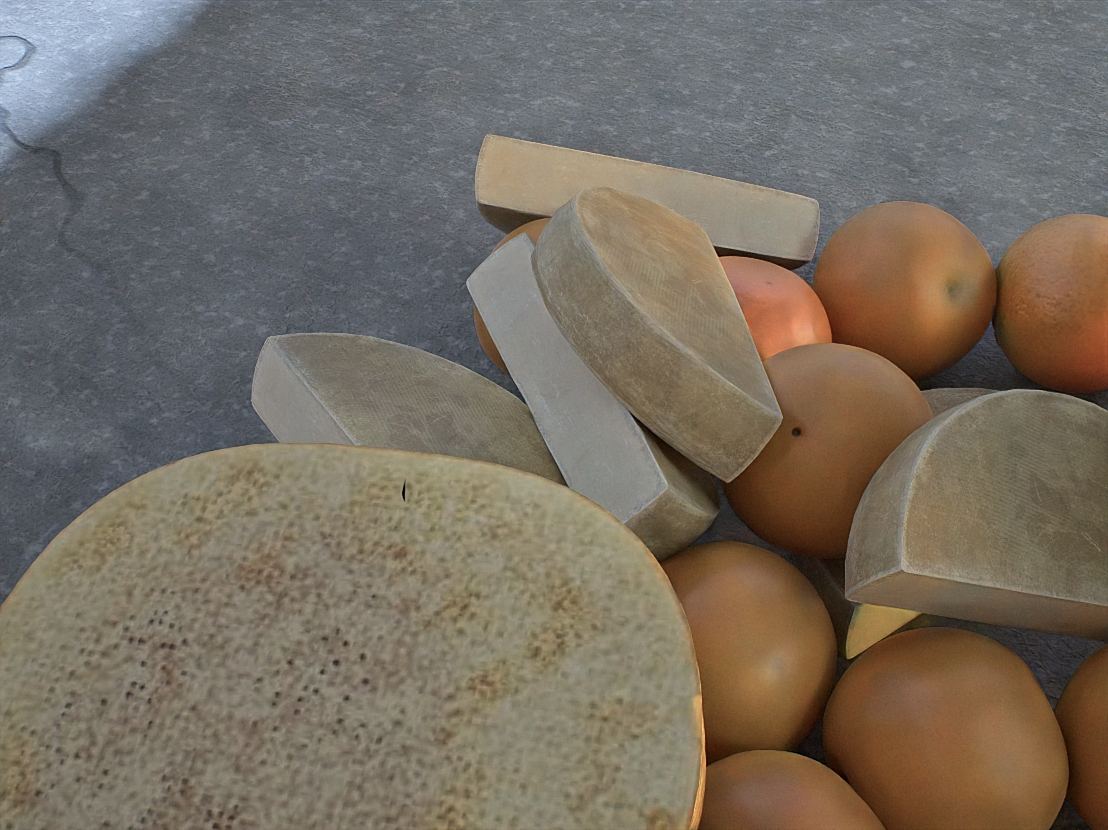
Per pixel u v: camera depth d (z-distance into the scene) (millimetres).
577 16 803
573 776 310
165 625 340
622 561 339
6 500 550
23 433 576
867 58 768
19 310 630
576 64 768
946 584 405
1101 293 536
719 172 697
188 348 611
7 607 347
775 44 780
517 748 315
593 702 319
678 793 305
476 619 334
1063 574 418
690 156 706
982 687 402
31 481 557
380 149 714
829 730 426
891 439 446
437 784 313
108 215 678
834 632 447
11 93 754
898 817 402
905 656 415
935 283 545
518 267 509
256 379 466
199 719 326
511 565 341
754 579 430
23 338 616
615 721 316
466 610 336
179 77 763
